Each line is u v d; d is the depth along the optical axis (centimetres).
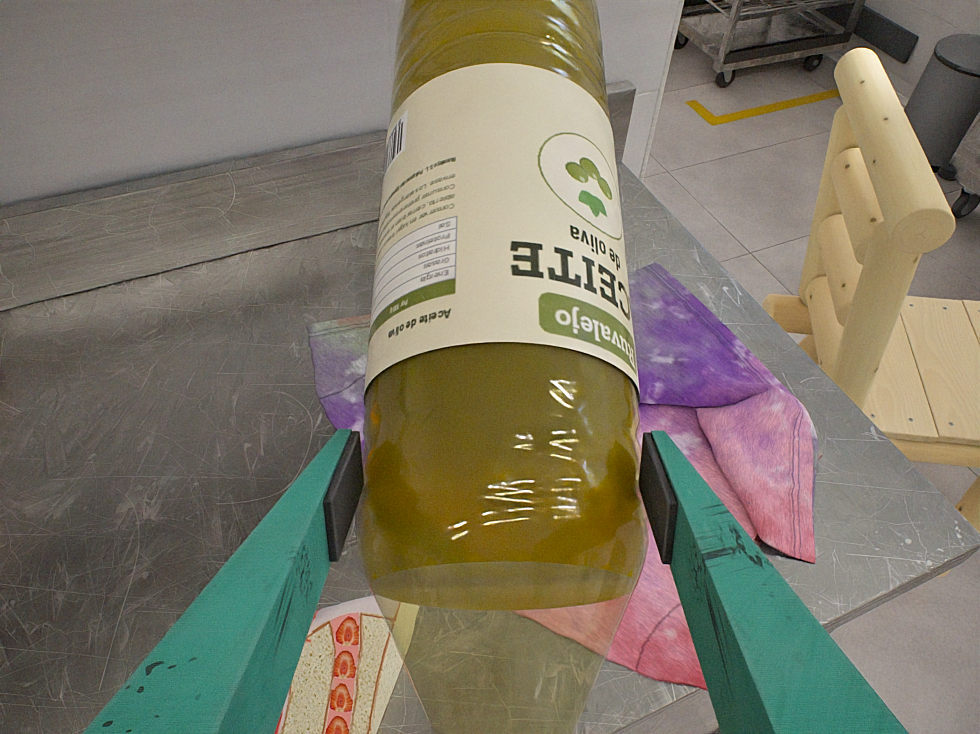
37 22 57.4
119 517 57.0
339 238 79.9
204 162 71.5
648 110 91.0
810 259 132.5
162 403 64.4
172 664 10.9
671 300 75.1
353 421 63.6
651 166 244.2
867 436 64.9
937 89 231.5
